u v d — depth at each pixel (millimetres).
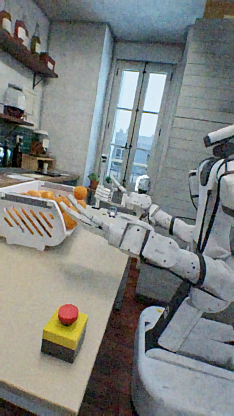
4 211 740
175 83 2195
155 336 916
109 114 2465
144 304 1744
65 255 763
